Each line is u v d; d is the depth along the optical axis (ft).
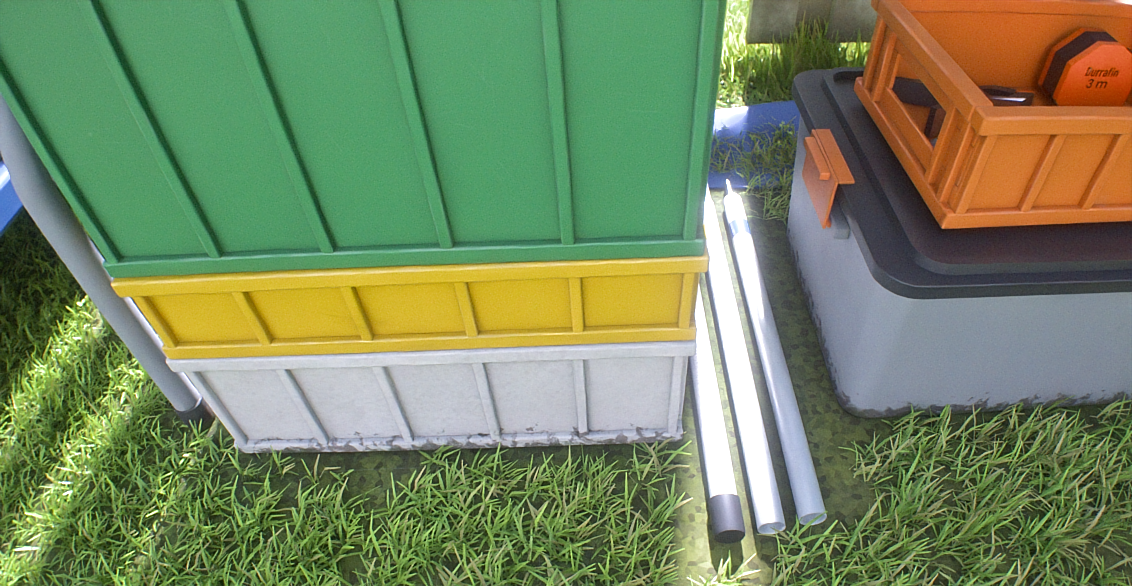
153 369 1.762
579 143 1.182
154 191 1.237
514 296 1.463
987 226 1.507
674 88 1.107
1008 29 1.782
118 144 1.156
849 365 1.820
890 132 1.727
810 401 1.980
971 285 1.425
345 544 1.720
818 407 1.964
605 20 1.022
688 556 1.672
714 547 1.686
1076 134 1.349
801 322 2.195
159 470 1.865
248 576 1.661
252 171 1.212
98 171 1.197
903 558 1.614
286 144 1.150
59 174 1.175
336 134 1.160
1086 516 1.634
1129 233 1.526
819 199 1.795
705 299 2.281
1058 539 1.620
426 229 1.321
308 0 0.986
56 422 1.991
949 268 1.438
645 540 1.705
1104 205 1.489
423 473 1.859
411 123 1.126
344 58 1.057
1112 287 1.434
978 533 1.672
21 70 1.035
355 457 1.900
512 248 1.335
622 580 1.636
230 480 1.856
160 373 1.780
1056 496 1.661
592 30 1.033
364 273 1.368
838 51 3.277
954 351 1.666
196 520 1.714
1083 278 1.426
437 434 1.854
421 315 1.500
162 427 1.986
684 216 1.296
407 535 1.689
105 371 2.102
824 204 1.757
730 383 1.986
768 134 2.904
